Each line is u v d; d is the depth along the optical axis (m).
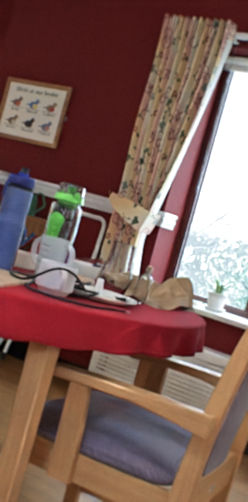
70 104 4.272
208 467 1.579
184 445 1.666
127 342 1.489
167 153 3.792
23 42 4.493
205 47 3.753
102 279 1.670
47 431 1.591
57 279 1.539
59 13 4.377
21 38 4.504
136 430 1.646
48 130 4.320
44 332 1.416
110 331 1.472
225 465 1.731
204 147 4.082
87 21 4.270
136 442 1.574
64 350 4.126
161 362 1.962
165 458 1.539
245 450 3.543
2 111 4.499
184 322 1.703
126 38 4.124
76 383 1.526
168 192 3.898
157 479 1.489
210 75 3.734
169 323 1.607
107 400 1.847
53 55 4.369
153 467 1.504
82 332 1.439
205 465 1.566
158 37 4.021
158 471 1.497
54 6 4.401
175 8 3.986
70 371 1.515
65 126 4.274
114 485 1.521
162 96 3.842
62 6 4.371
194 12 3.926
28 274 1.758
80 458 1.557
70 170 4.226
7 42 4.557
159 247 3.961
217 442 1.566
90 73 4.223
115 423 1.657
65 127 4.274
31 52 4.455
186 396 3.585
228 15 3.825
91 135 4.178
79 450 1.551
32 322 1.409
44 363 1.460
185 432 1.760
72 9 4.332
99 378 1.494
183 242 4.100
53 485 2.472
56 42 4.367
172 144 3.746
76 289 1.624
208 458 1.565
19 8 4.536
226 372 1.434
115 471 1.523
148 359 1.977
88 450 1.548
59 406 1.686
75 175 4.206
